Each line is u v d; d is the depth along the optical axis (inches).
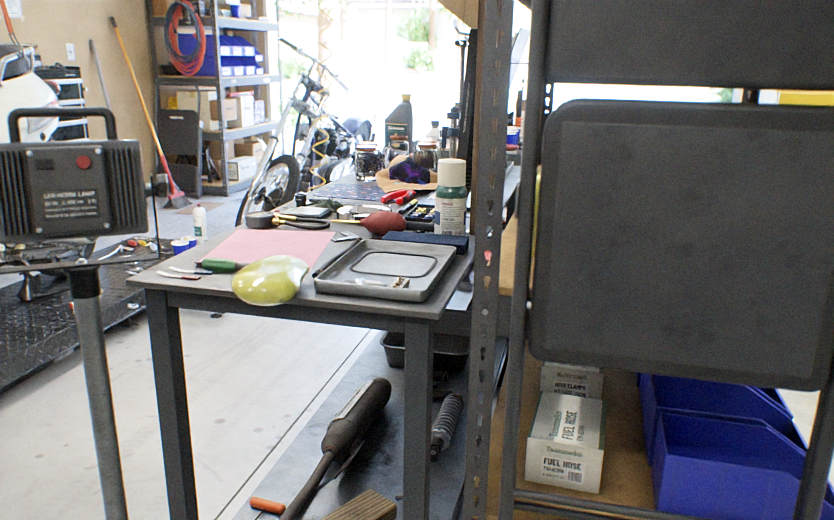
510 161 93.97
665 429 47.20
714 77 30.81
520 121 118.02
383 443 72.96
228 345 115.26
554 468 46.45
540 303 35.83
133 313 117.64
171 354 47.09
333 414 78.60
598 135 32.76
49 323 103.87
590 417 49.02
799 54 29.77
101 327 39.40
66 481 78.22
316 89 187.92
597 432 47.08
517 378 37.41
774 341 33.44
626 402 58.53
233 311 44.94
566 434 46.75
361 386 78.05
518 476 47.90
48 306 110.84
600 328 35.35
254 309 44.51
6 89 101.94
